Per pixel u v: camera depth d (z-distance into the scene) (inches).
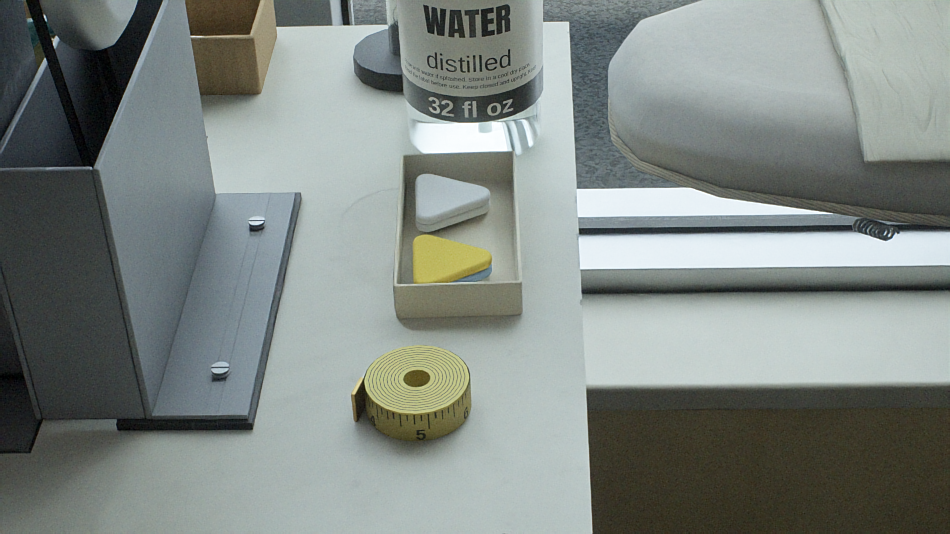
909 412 46.65
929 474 48.18
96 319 24.92
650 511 49.51
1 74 25.13
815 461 47.98
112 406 26.05
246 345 27.58
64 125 27.72
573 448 25.55
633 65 29.11
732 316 46.20
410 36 31.27
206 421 26.16
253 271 29.38
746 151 27.38
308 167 32.81
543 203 31.40
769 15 30.10
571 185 31.89
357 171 32.61
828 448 47.63
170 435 26.15
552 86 35.21
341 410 26.51
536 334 28.00
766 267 46.76
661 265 47.01
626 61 29.35
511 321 28.33
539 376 27.05
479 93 31.35
